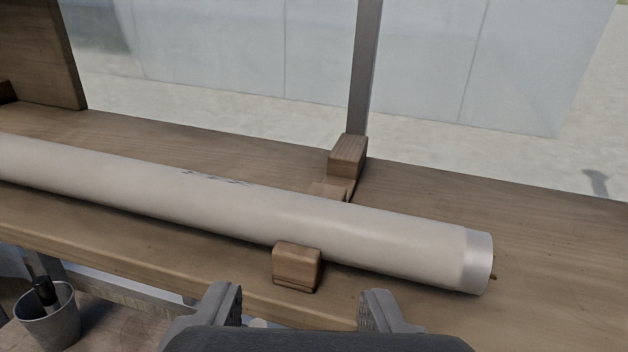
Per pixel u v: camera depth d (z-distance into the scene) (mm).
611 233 241
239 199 189
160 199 198
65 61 357
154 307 1122
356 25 558
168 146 321
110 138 329
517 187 289
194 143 329
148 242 211
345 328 173
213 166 294
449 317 175
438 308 180
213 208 190
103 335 581
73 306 545
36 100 394
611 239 235
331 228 176
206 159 303
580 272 207
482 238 168
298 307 177
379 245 171
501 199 272
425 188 280
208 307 106
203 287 190
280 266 179
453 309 180
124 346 566
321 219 178
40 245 217
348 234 174
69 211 233
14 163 221
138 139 330
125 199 204
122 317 612
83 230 217
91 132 339
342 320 172
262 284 188
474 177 299
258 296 181
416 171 303
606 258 219
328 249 178
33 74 377
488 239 167
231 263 200
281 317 183
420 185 284
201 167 291
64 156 217
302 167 299
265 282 189
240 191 192
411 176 295
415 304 181
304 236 179
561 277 203
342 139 294
